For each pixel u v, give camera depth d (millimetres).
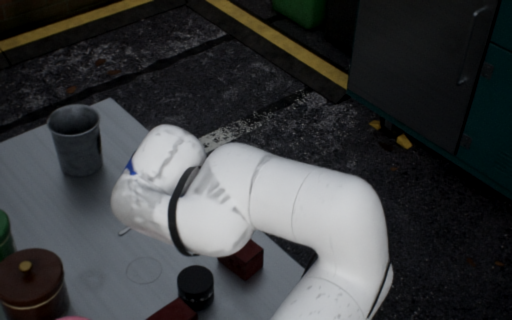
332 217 621
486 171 2491
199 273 1203
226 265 1278
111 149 1527
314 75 3259
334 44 3524
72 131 1478
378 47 2646
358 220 623
